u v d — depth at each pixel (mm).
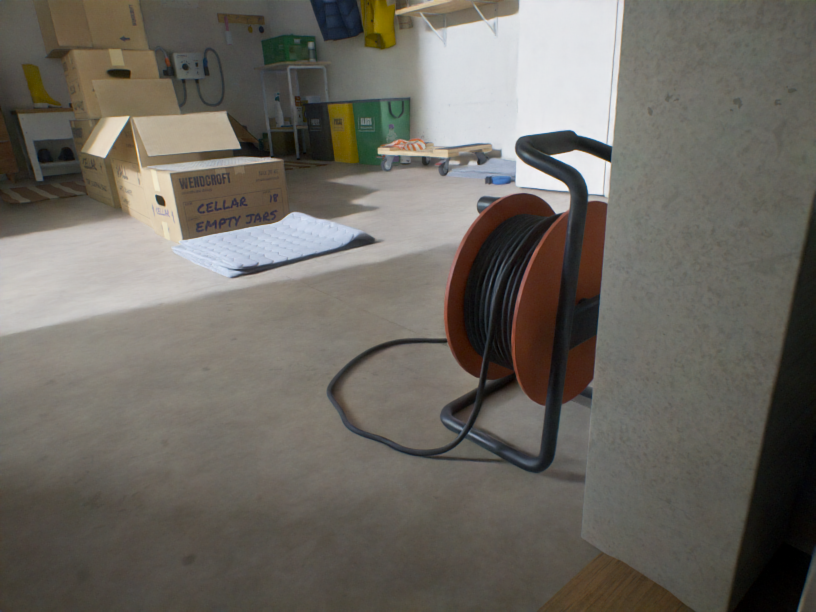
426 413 708
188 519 544
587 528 486
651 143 354
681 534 412
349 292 1185
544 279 531
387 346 910
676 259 361
